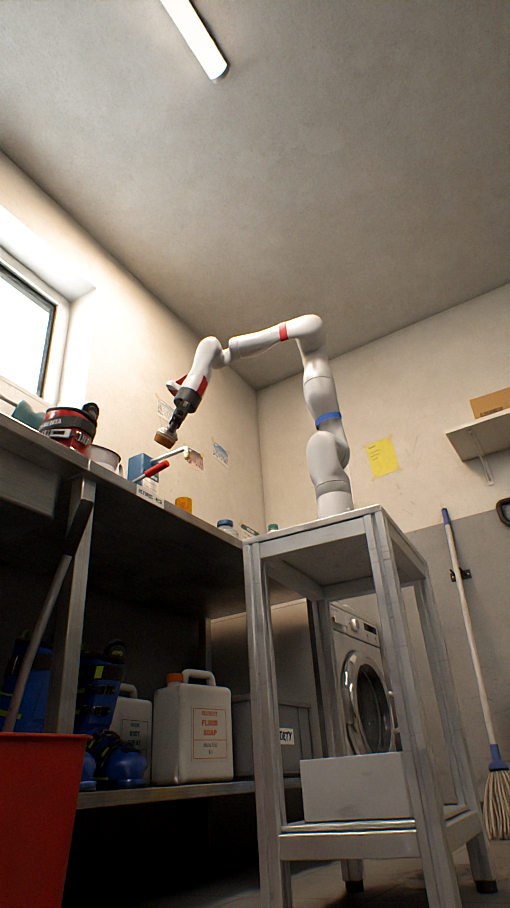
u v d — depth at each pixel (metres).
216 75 1.989
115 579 1.832
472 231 2.715
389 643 1.003
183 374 2.943
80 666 1.395
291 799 1.941
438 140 2.311
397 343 3.256
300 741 1.791
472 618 2.451
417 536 2.730
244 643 2.284
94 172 2.333
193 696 1.456
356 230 2.666
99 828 1.669
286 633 2.203
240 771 1.543
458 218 2.646
